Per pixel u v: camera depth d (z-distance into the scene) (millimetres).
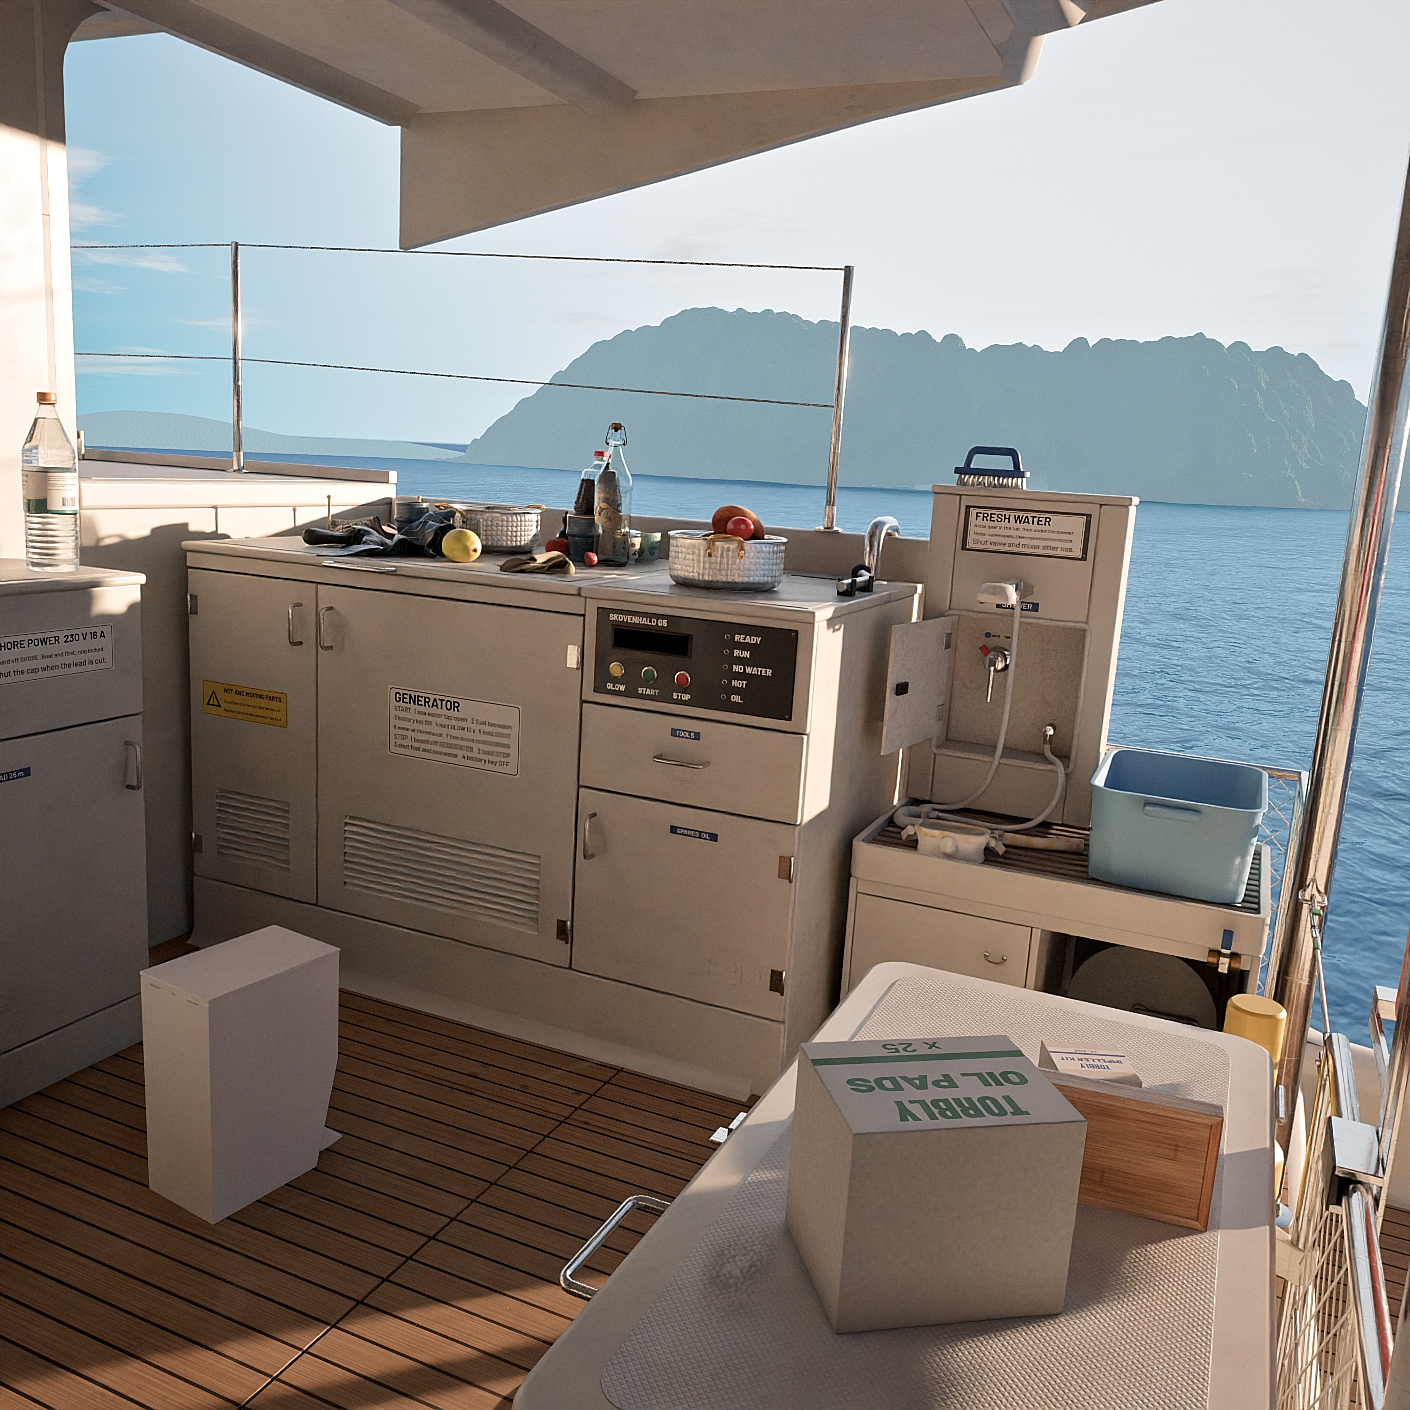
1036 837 2520
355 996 2716
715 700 2297
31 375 2432
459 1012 2652
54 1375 1588
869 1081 888
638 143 3034
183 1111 1906
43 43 2363
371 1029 2569
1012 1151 844
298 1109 2021
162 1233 1880
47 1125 2148
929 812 2691
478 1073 2417
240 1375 1608
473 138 3218
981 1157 840
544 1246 1905
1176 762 2622
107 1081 2304
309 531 2824
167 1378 1595
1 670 2073
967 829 2492
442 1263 1851
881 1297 847
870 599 2484
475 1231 1931
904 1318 854
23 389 2420
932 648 2639
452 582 2504
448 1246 1891
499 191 3210
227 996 1861
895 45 2523
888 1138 823
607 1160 2147
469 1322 1730
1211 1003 2304
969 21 2364
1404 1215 2571
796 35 2500
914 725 2625
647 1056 2482
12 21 2302
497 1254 1879
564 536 2981
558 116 3110
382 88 3061
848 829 2574
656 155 3019
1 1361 1606
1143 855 2302
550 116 3119
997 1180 847
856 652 2455
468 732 2543
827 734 2353
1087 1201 1016
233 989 1872
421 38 2662
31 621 2113
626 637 2350
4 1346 1633
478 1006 2641
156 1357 1630
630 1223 1975
